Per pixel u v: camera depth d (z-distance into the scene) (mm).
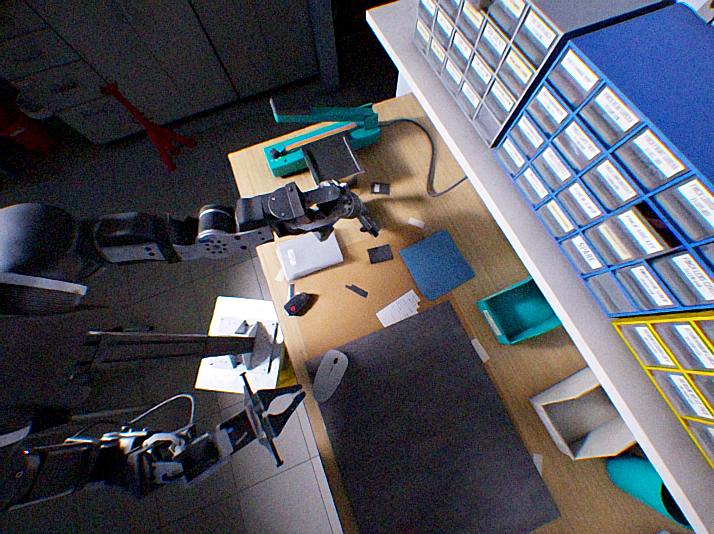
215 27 1492
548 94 293
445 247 621
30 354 306
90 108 1607
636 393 301
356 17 1889
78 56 1379
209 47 1565
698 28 253
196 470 378
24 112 1643
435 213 657
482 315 576
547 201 353
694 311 256
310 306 595
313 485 1233
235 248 425
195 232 452
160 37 1439
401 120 743
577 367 538
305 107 565
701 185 206
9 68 1318
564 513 465
